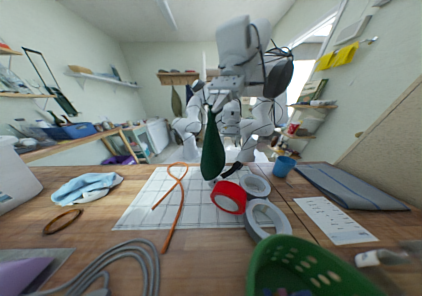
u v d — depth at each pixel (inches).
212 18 54.07
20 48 34.98
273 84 9.98
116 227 10.74
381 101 23.53
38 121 36.05
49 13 41.60
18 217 11.87
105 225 10.95
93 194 13.34
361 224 10.68
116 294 6.99
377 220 11.01
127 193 14.79
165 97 95.34
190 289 7.13
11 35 33.41
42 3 39.88
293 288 7.05
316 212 11.88
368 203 11.98
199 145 108.67
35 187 14.66
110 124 53.46
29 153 28.17
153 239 9.77
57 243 9.60
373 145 15.45
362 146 16.57
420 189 12.07
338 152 31.55
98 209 12.62
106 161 60.96
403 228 10.30
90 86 55.58
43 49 39.88
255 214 11.75
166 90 91.98
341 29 29.10
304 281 7.24
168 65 81.69
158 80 87.48
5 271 6.35
